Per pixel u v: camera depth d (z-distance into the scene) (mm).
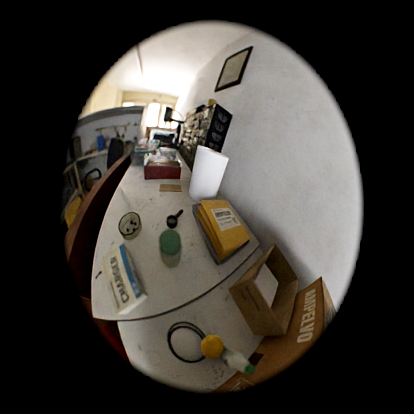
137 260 180
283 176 319
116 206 243
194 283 213
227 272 272
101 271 77
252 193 488
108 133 600
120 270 105
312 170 186
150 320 98
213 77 593
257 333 113
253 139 426
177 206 417
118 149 475
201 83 853
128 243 193
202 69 777
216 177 433
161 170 497
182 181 613
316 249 173
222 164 404
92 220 129
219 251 302
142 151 517
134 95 1257
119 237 183
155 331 83
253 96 333
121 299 66
